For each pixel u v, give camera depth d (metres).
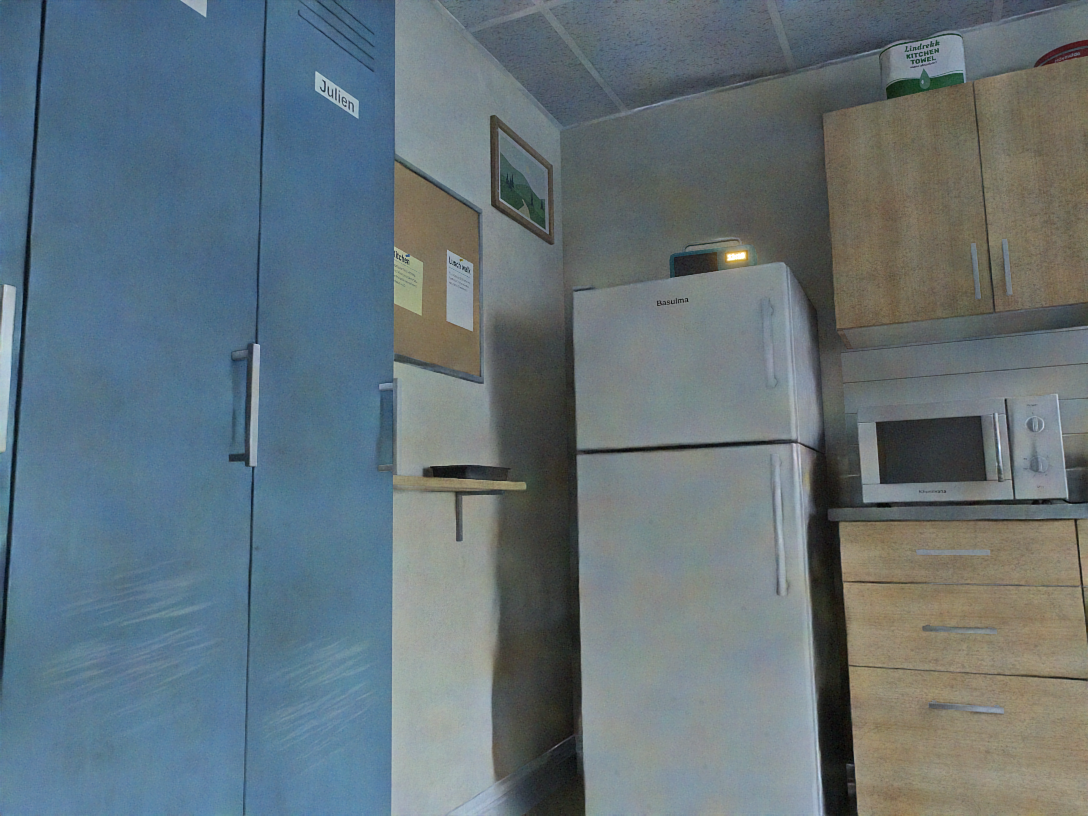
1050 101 2.172
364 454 1.242
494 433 2.546
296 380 1.121
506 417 2.625
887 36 2.610
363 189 1.289
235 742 0.980
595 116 3.100
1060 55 2.241
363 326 1.263
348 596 1.185
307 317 1.150
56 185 0.828
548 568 2.821
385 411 1.298
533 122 2.983
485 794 2.324
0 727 0.741
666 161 2.992
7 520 0.760
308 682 1.099
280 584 1.066
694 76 2.829
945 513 1.917
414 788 2.039
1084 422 2.333
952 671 1.905
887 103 2.355
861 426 2.172
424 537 2.160
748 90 2.884
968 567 1.901
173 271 0.950
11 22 0.798
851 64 2.737
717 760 2.034
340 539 1.179
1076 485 2.325
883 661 1.958
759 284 2.118
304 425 1.129
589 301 2.326
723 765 2.026
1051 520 1.840
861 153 2.371
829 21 2.524
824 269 2.702
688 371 2.176
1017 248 2.168
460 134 2.492
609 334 2.288
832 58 2.732
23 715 0.760
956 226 2.239
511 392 2.669
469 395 2.425
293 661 1.077
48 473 0.798
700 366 2.163
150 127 0.936
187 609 0.933
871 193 2.347
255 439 0.996
